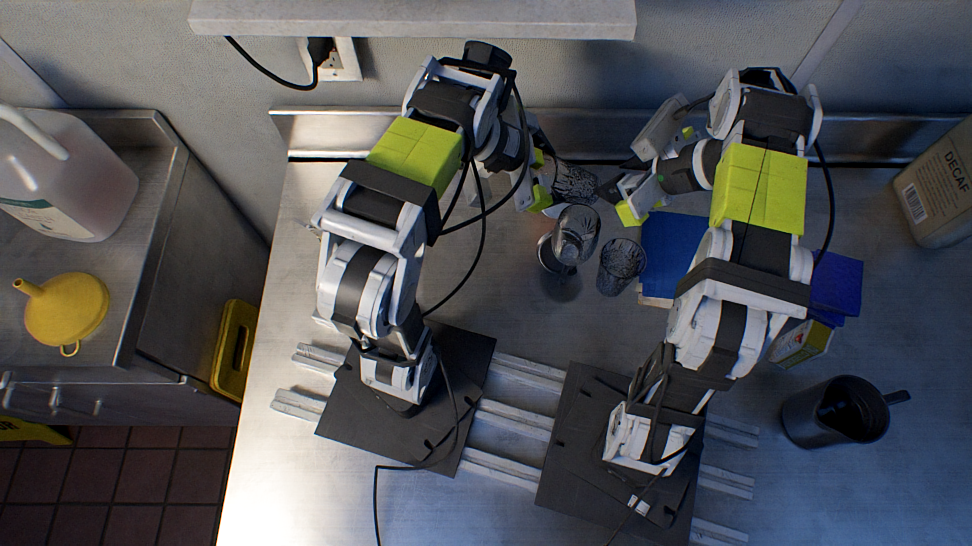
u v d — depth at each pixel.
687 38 0.806
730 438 0.779
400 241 0.435
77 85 0.894
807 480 0.786
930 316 0.890
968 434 0.815
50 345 0.851
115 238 0.928
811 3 0.750
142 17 0.773
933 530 0.761
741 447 0.796
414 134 0.510
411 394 0.717
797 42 0.812
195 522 1.549
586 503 0.736
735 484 0.759
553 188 0.712
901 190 0.965
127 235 0.930
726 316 0.467
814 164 1.008
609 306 0.890
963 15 0.767
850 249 0.938
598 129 0.945
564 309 0.887
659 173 0.637
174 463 1.615
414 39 0.809
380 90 0.905
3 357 0.842
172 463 1.612
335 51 0.790
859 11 0.762
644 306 0.891
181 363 1.022
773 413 0.824
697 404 0.575
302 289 0.895
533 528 0.756
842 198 0.979
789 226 0.452
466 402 0.779
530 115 0.717
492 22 0.539
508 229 0.945
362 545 0.744
